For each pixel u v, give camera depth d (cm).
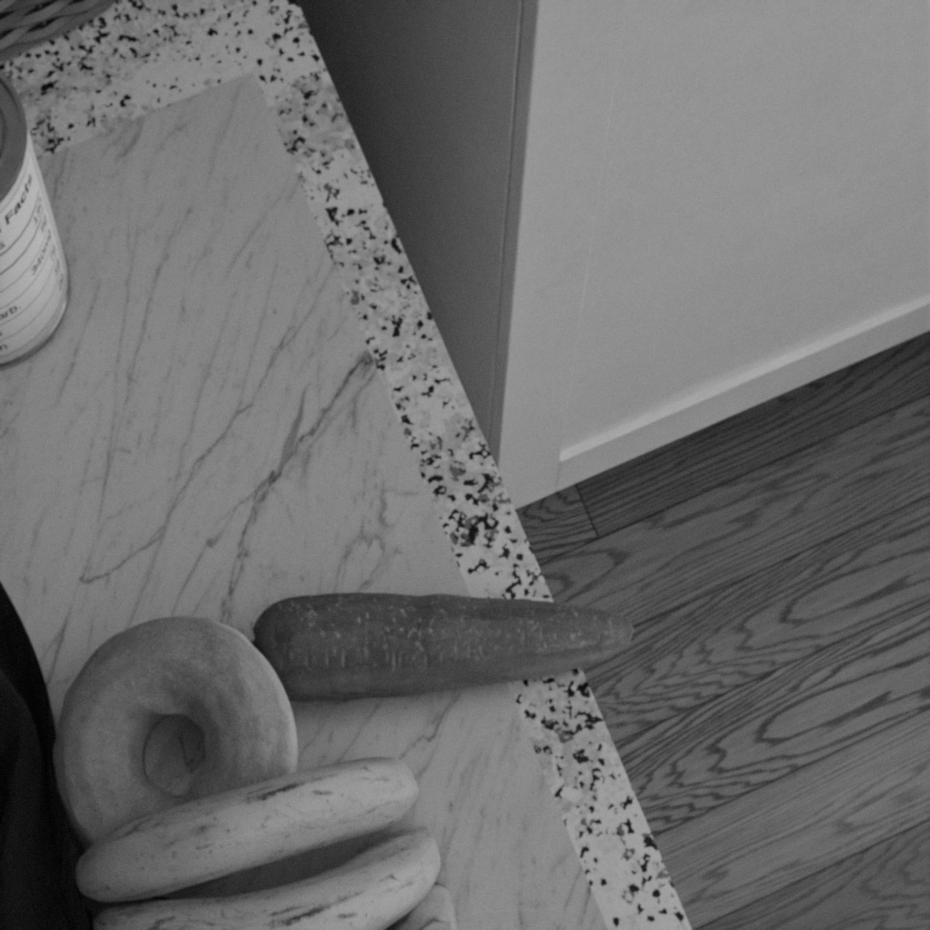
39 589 87.9
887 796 180.7
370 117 165.1
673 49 123.3
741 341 166.3
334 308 91.3
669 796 180.8
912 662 183.9
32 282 86.6
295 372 90.5
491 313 148.7
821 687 183.3
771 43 127.4
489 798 85.5
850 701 183.0
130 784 82.2
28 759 83.1
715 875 178.9
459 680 84.6
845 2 126.8
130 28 95.2
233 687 81.0
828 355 174.8
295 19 95.3
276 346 90.8
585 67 119.6
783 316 165.5
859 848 179.5
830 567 186.2
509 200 132.9
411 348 90.9
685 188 139.5
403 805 81.6
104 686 82.1
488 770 85.8
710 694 183.2
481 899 84.4
